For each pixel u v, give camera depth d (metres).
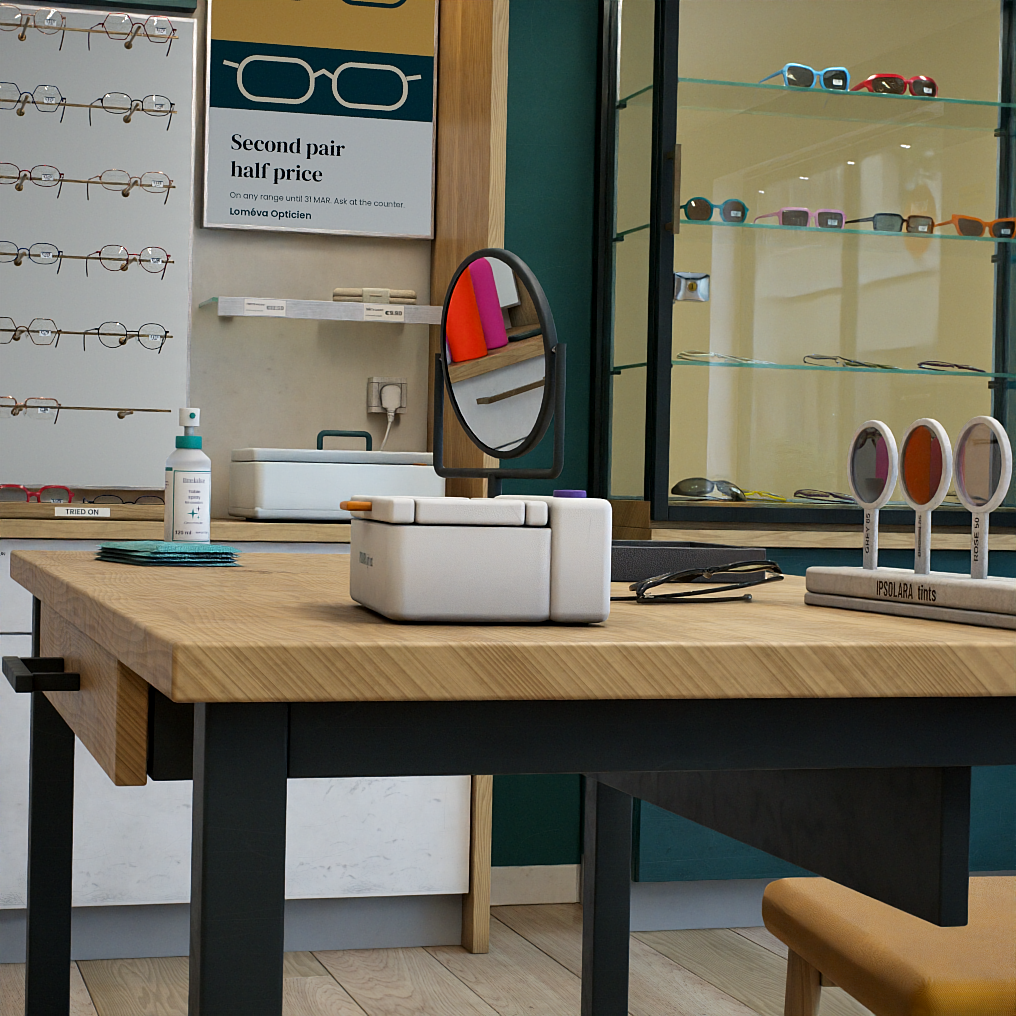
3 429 3.923
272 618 1.166
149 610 1.213
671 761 1.092
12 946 3.670
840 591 1.382
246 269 4.093
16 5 3.916
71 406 3.956
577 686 1.041
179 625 1.095
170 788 3.686
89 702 1.431
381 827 3.790
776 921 1.936
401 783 3.799
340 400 4.148
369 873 3.786
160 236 3.996
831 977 1.780
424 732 1.056
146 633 1.079
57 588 1.593
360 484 3.798
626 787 1.661
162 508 3.659
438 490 3.843
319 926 3.817
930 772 1.187
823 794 1.319
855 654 1.081
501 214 3.810
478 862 3.818
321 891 3.762
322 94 4.087
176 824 3.690
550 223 4.274
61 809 2.087
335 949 3.826
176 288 4.006
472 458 3.875
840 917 1.813
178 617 1.157
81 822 3.645
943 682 1.095
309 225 4.084
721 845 4.023
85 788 3.646
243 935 1.028
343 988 3.544
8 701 3.608
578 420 4.297
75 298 3.955
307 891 3.755
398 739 1.052
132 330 3.985
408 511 1.130
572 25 4.280
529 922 4.104
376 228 4.120
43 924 2.084
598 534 1.148
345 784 3.771
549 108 4.269
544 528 1.144
